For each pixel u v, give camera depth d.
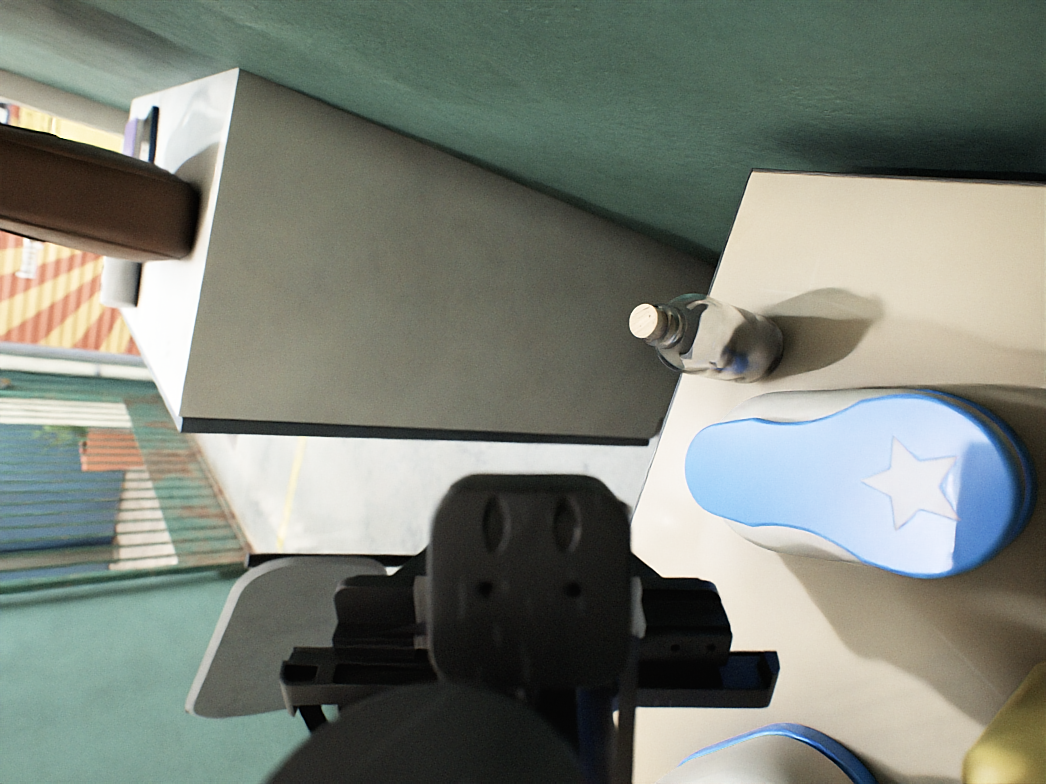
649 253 0.999
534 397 0.943
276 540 2.854
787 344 0.314
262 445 3.118
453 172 0.730
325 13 0.342
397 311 0.746
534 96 0.386
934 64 0.214
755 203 0.334
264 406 0.681
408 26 0.324
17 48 0.891
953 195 0.263
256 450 3.183
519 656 0.135
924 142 0.283
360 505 2.237
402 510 2.008
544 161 0.593
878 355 0.280
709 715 0.328
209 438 3.912
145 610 2.472
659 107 0.339
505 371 0.888
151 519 3.009
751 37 0.230
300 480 2.693
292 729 2.107
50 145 0.551
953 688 0.248
